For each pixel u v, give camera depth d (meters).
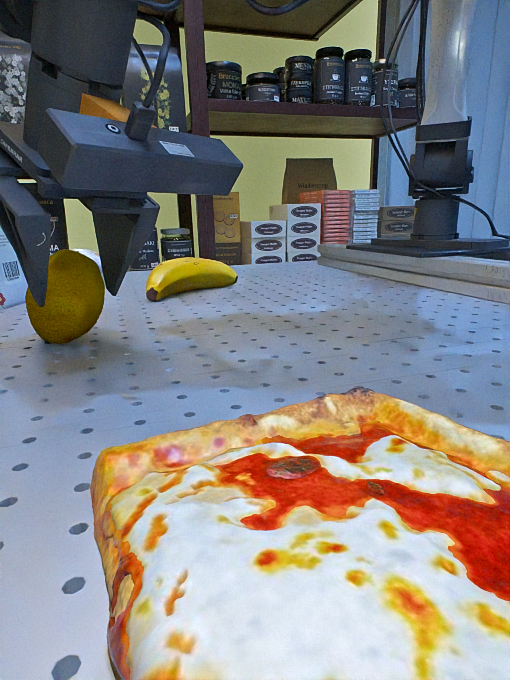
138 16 0.295
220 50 1.302
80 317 0.360
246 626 0.094
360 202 1.233
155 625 0.097
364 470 0.153
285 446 0.169
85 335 0.404
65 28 0.265
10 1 0.277
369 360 0.315
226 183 0.309
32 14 0.291
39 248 0.308
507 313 0.444
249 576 0.106
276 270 0.836
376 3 1.405
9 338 0.400
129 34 0.286
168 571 0.109
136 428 0.223
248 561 0.110
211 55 1.298
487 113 1.669
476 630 0.093
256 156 1.409
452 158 0.618
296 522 0.129
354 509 0.133
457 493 0.141
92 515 0.159
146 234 0.367
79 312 0.358
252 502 0.138
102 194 0.315
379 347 0.345
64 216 1.117
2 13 0.279
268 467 0.157
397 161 1.586
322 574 0.106
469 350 0.332
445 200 0.654
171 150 0.264
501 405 0.238
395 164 1.586
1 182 0.305
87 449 0.204
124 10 0.271
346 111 1.138
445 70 0.573
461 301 0.508
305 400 0.251
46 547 0.144
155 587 0.106
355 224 1.242
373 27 1.421
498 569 0.113
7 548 0.144
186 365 0.315
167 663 0.088
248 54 1.328
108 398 0.261
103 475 0.159
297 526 0.127
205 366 0.317
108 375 0.299
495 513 0.133
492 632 0.093
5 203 0.290
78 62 0.276
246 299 0.556
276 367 0.306
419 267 0.614
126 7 0.271
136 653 0.095
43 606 0.123
